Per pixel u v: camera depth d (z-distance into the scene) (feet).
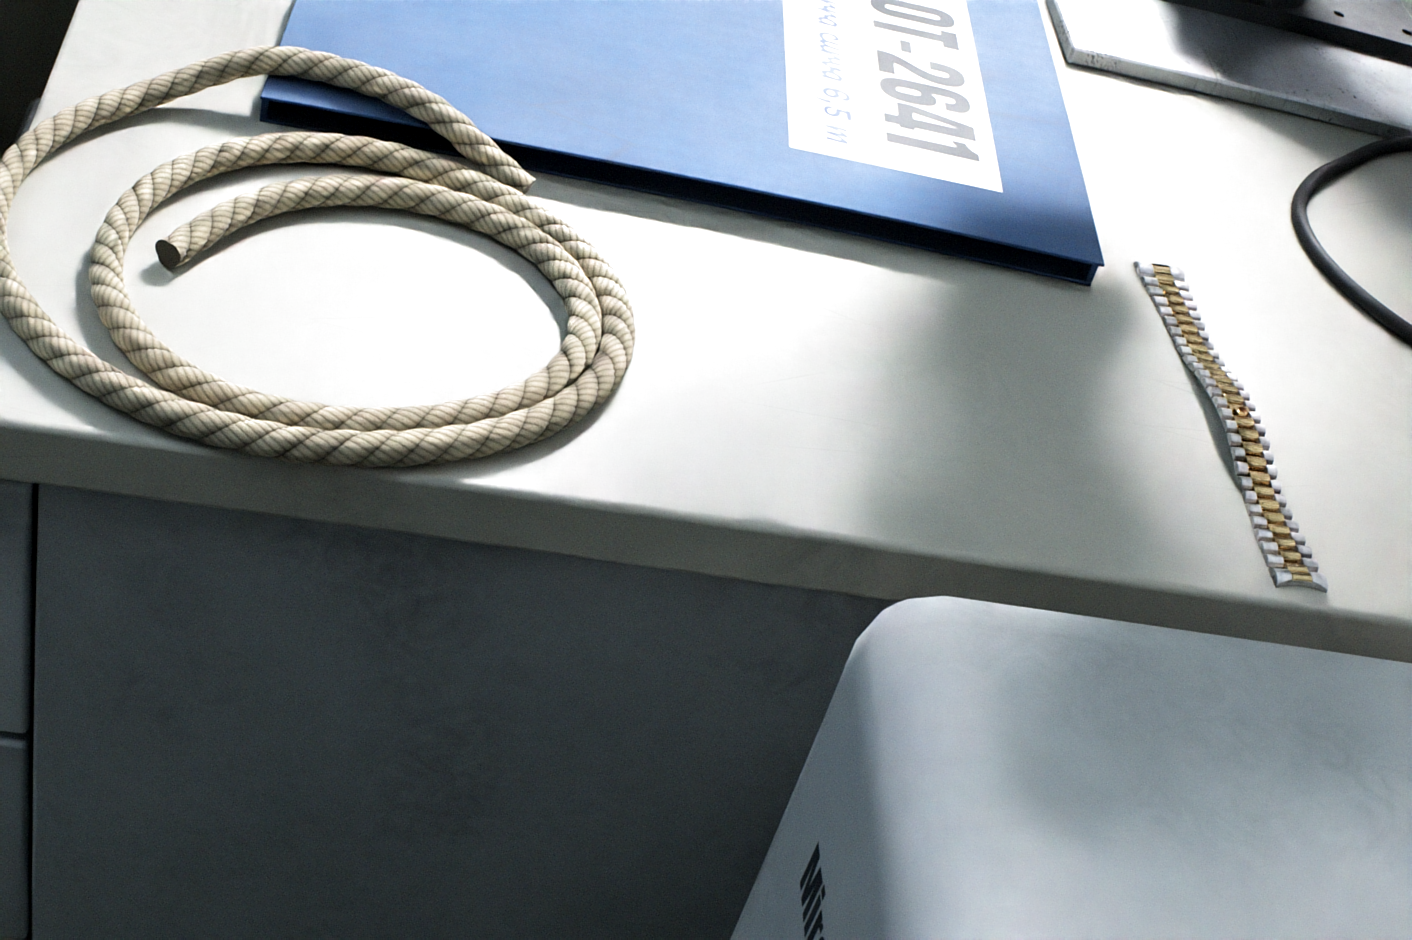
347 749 2.425
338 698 2.365
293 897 2.626
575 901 2.610
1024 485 2.255
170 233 2.343
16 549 2.230
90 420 2.094
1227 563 2.216
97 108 2.450
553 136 2.523
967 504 2.215
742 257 2.485
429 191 2.417
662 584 2.224
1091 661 1.821
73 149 2.438
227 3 2.742
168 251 2.276
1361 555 2.268
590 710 2.364
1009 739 1.735
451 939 2.675
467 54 2.637
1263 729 1.792
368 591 2.246
